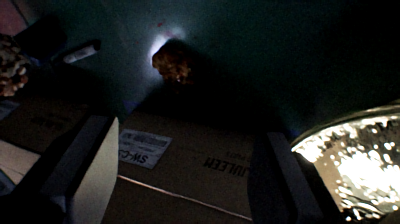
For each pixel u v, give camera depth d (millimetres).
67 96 702
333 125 264
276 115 448
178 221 396
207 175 455
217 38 405
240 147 479
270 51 381
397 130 239
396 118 232
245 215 397
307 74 379
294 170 77
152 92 547
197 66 455
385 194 289
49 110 692
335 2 310
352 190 306
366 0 296
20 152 644
